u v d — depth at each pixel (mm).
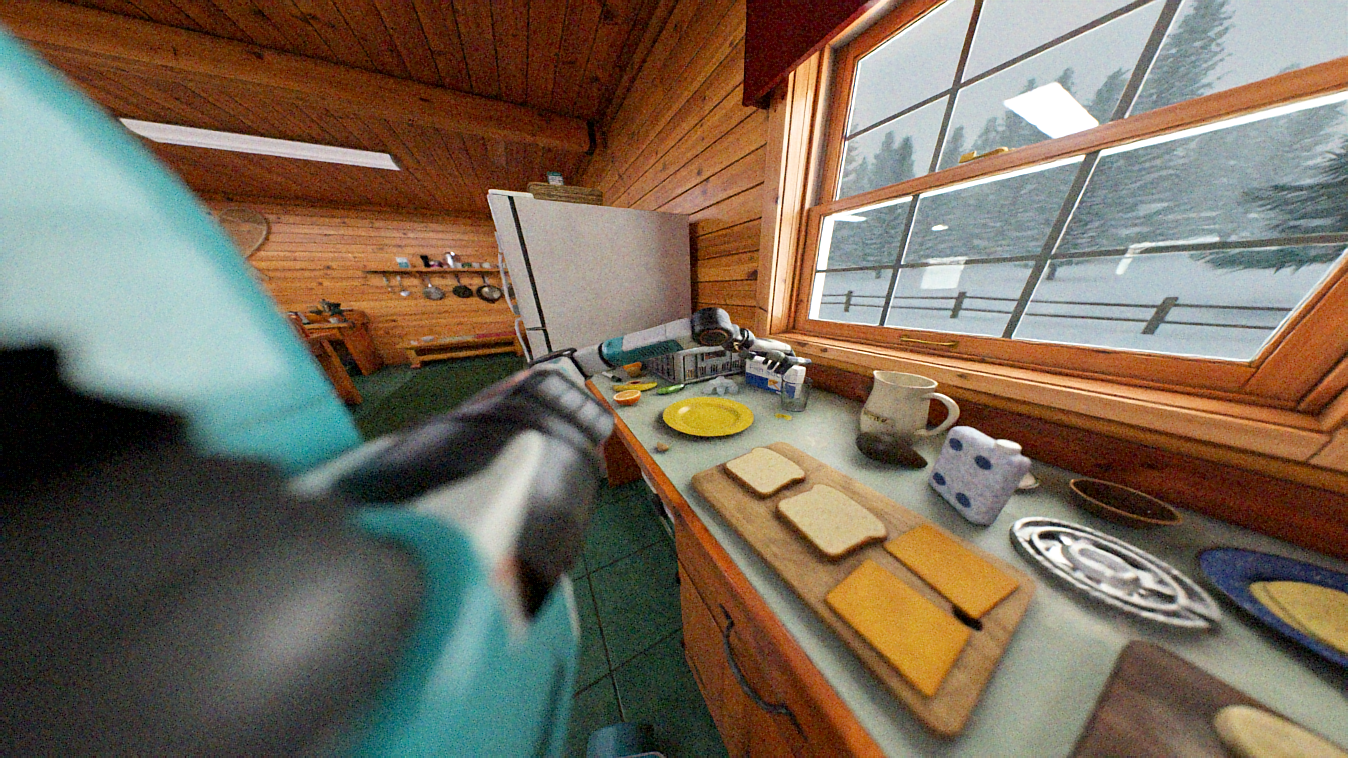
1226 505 369
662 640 830
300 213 3233
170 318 97
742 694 413
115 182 91
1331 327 346
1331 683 226
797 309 1018
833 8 551
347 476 106
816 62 740
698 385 939
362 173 2558
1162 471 403
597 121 1857
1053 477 466
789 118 766
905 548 330
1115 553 330
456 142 2071
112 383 84
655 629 856
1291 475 340
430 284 3942
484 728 62
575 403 226
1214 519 378
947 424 489
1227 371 405
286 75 1283
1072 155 473
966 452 385
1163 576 297
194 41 1160
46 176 80
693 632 581
